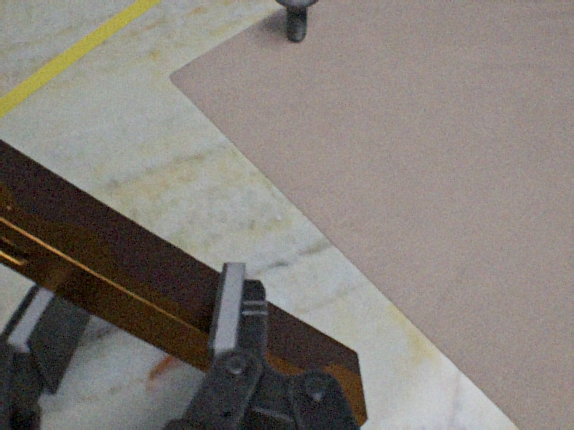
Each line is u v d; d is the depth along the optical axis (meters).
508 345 0.211
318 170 0.256
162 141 0.268
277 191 0.251
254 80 0.287
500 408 0.198
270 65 0.293
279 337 0.155
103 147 0.266
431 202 0.246
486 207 0.244
